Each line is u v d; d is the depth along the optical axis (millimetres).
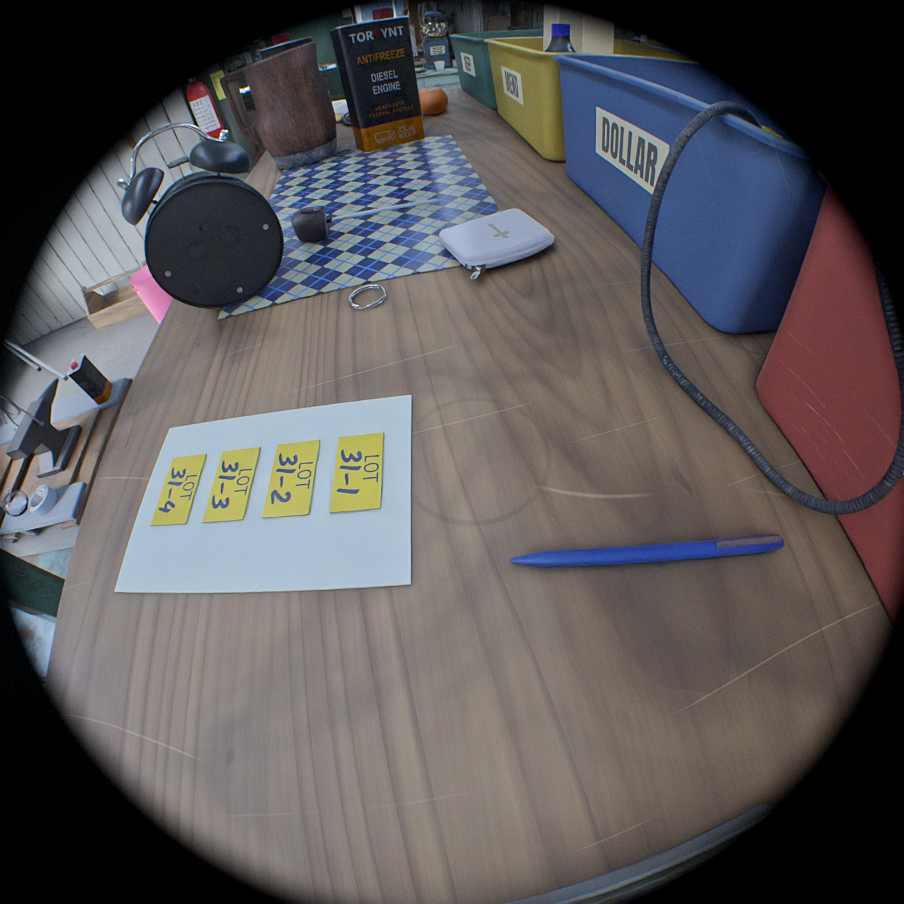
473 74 683
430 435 234
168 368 300
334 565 194
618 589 176
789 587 165
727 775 127
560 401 239
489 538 196
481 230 330
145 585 194
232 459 234
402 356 274
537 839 125
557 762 140
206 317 335
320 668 168
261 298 336
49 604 850
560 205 389
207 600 189
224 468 231
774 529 181
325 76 4200
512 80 480
